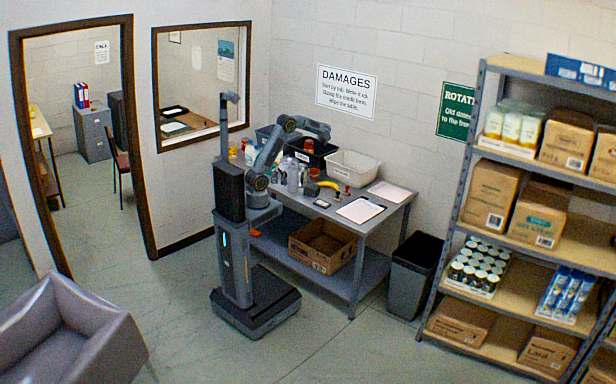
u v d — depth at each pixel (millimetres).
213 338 2270
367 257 3114
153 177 2878
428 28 2646
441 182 2791
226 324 2435
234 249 2169
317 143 3396
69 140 4673
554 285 1772
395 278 2590
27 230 1940
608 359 1673
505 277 2247
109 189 3989
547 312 1795
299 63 3445
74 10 2047
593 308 1791
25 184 1915
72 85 4582
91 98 4898
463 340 2196
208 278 2908
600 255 1657
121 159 3779
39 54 4008
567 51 2074
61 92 4441
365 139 3151
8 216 2581
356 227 2389
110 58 5041
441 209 2826
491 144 1925
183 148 3080
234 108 4146
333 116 3313
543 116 1950
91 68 4803
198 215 3343
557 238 1744
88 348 1262
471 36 2465
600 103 1981
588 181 1582
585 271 1610
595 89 1508
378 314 2694
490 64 1832
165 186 2991
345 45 3107
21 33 1733
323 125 2578
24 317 1360
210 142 3306
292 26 3420
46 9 1859
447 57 2600
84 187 3901
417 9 2670
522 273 2270
